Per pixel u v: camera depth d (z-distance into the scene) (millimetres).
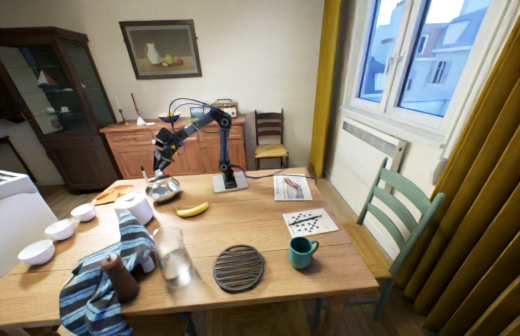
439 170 1069
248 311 824
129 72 2248
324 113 2149
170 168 2342
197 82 2350
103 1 1947
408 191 908
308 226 839
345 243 755
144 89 2342
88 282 596
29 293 628
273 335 745
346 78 2021
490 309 731
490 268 723
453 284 865
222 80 2361
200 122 997
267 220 891
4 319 562
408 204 1330
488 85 725
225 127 1001
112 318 557
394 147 1327
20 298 615
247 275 637
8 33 1699
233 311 827
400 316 1167
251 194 1083
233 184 1137
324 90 2147
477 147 766
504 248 721
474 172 762
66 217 2141
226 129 1019
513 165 661
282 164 2844
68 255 758
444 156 1061
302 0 2063
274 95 2487
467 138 766
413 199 876
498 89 672
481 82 872
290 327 765
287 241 775
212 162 2343
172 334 760
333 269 659
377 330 1110
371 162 1559
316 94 2383
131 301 593
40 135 2112
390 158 1345
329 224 844
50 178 2781
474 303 805
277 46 2240
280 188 1115
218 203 1021
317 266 672
